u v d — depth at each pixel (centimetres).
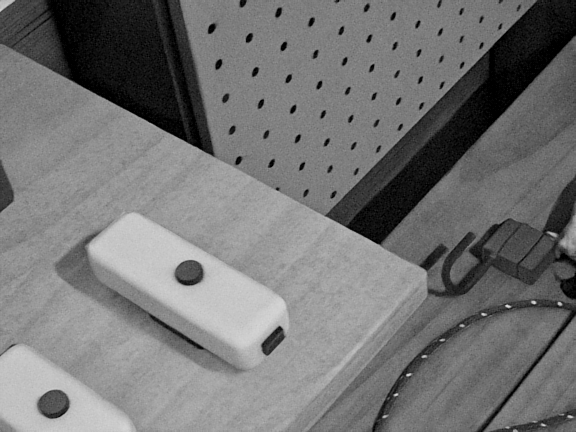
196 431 52.3
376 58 81.4
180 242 54.8
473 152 101.4
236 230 59.4
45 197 62.1
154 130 64.4
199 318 52.2
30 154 64.2
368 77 81.6
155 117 73.1
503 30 95.0
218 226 59.7
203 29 65.5
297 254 58.0
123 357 55.2
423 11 83.6
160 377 54.3
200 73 67.0
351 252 57.8
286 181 79.1
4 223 61.2
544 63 118.6
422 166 121.9
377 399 87.0
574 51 107.9
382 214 119.4
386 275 56.7
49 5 72.4
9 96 67.3
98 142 64.3
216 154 71.6
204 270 53.6
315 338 54.8
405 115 88.2
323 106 78.7
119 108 65.8
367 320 55.2
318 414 54.0
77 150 64.1
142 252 54.6
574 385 86.1
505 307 90.4
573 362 87.3
